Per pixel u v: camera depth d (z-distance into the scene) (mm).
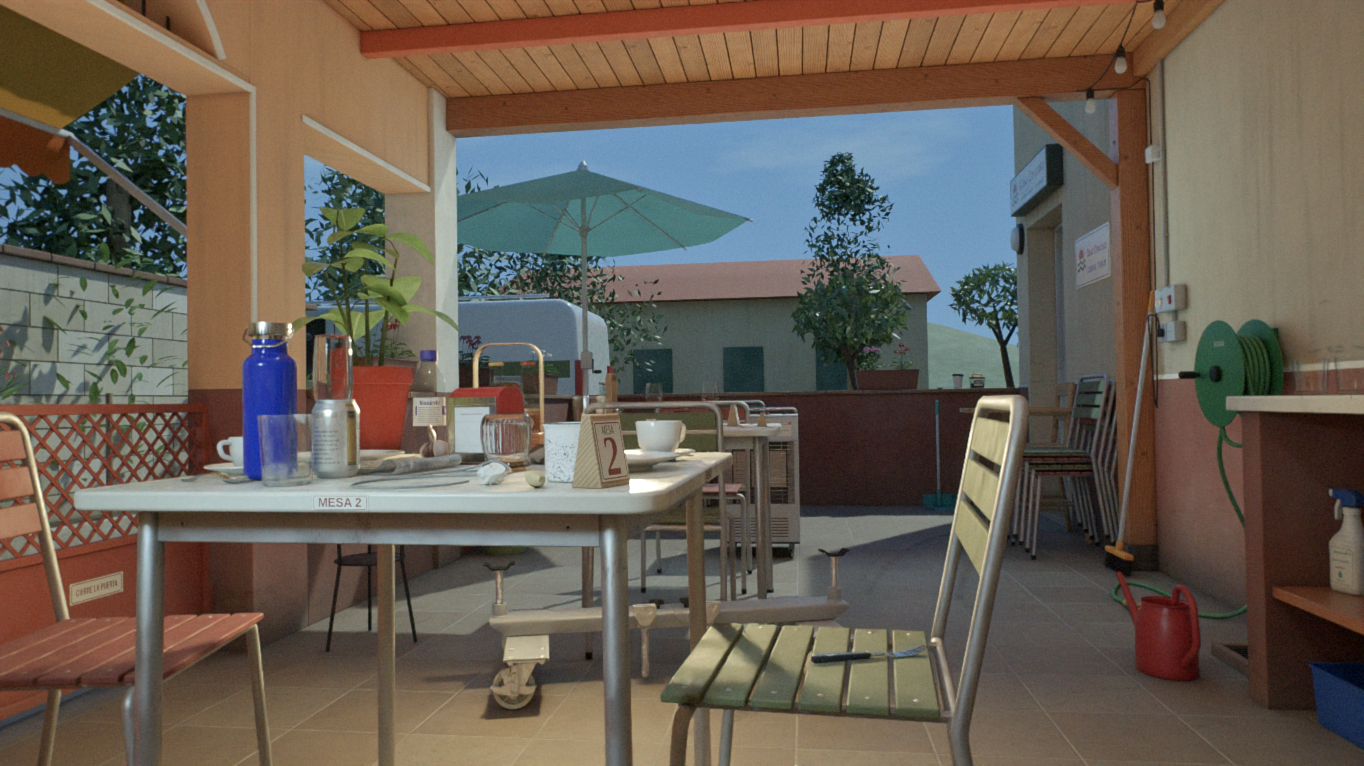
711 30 3782
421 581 4318
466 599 3901
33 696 2385
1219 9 3582
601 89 4726
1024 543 5151
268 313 3242
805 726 2319
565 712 2453
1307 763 2038
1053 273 6622
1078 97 4466
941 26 4019
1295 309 3074
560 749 2191
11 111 3302
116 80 3455
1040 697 2513
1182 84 3937
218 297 3161
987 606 1096
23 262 5182
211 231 3169
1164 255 4123
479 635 3288
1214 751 2114
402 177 4369
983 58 4407
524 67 4428
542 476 1092
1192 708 2406
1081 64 4386
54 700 1735
